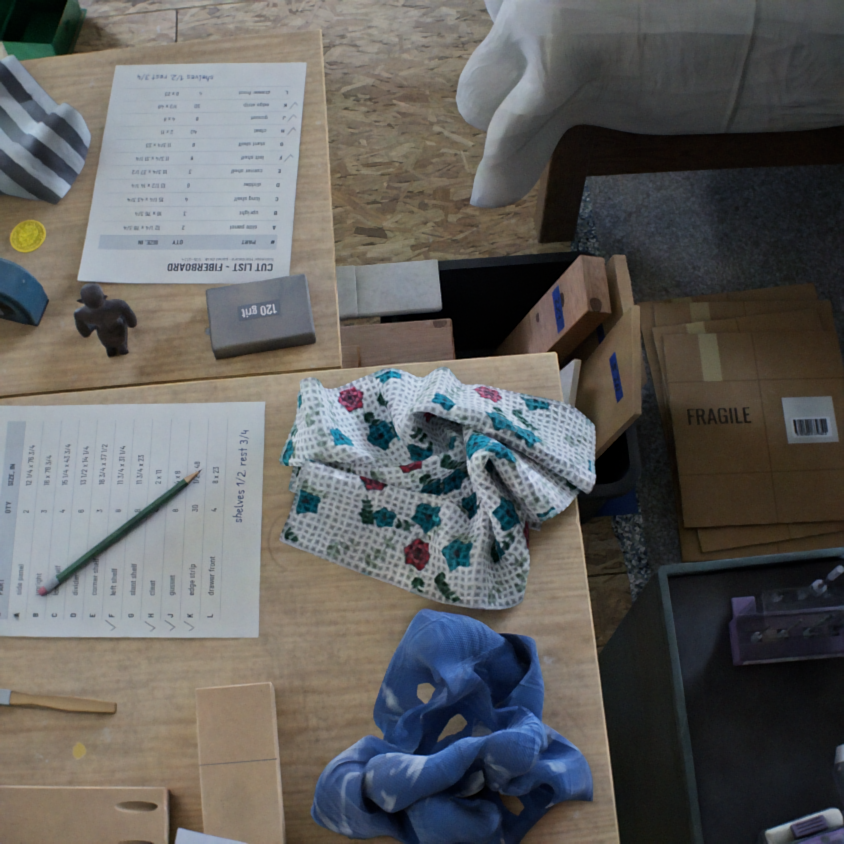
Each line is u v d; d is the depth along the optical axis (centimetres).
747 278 211.7
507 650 99.3
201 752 96.8
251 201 124.7
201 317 119.9
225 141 127.5
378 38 231.3
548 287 189.8
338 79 227.7
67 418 109.4
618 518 195.6
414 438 105.3
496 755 92.7
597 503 181.2
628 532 194.8
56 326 119.7
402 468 103.6
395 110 224.9
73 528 105.6
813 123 174.7
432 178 219.3
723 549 191.4
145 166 126.4
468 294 189.7
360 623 102.6
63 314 120.2
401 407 106.9
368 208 217.0
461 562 101.8
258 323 116.9
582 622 102.6
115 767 98.1
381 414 109.3
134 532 105.5
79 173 126.4
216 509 106.3
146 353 118.5
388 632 102.4
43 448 108.4
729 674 105.8
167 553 104.8
